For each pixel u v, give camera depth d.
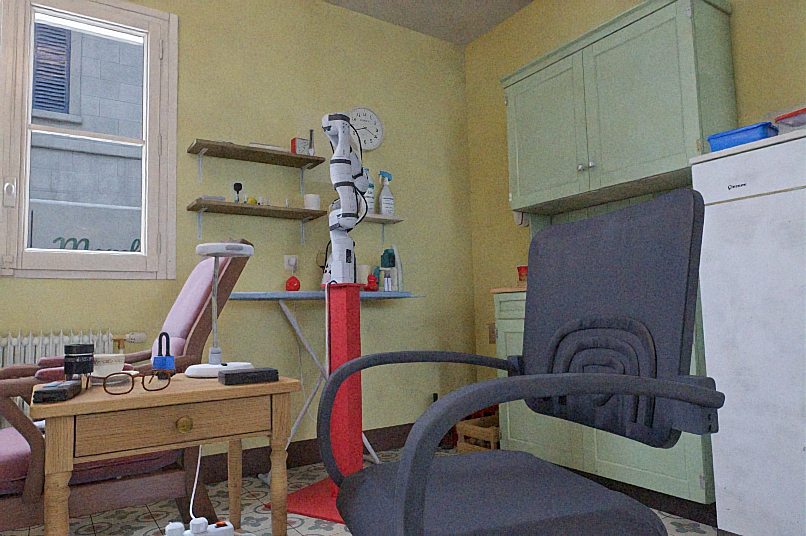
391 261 2.940
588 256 1.150
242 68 2.801
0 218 2.168
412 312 3.255
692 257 0.844
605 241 1.110
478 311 3.490
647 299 0.956
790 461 1.506
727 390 1.649
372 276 2.737
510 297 2.635
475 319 3.513
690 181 2.289
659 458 1.990
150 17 2.564
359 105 3.173
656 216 0.969
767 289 1.564
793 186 1.516
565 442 2.347
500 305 2.698
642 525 0.792
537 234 1.297
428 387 3.272
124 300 2.412
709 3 2.148
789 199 1.523
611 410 1.006
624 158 2.299
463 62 3.654
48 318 2.251
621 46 2.324
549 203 2.674
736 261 1.636
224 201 2.495
